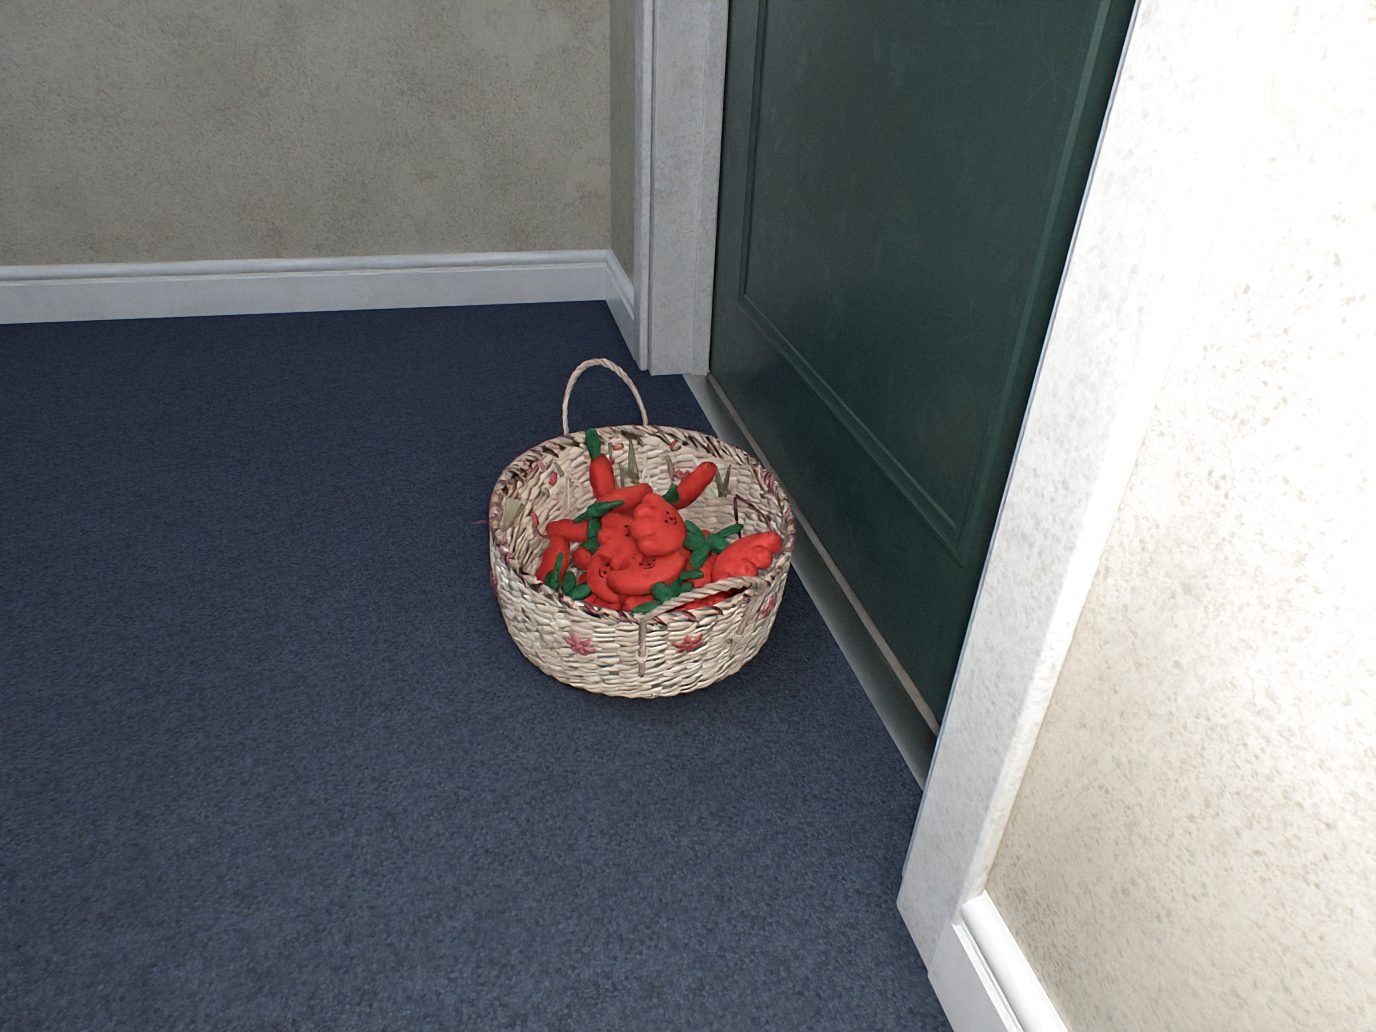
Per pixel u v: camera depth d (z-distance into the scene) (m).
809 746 0.728
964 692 0.485
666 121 1.195
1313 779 0.293
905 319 0.740
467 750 0.713
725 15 1.132
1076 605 0.394
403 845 0.634
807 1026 0.533
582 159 1.577
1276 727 0.305
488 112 1.503
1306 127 0.275
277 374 1.349
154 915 0.582
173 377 1.327
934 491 0.717
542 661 0.770
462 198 1.567
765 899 0.606
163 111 1.399
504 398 1.300
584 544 0.874
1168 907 0.365
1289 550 0.294
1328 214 0.270
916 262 0.713
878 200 0.769
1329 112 0.267
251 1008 0.532
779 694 0.780
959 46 0.624
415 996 0.541
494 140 1.529
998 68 0.582
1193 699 0.341
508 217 1.601
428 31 1.422
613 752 0.716
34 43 1.318
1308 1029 0.303
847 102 0.813
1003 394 0.603
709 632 0.711
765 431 1.142
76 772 0.681
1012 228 0.582
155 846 0.627
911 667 0.787
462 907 0.594
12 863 0.611
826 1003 0.546
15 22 1.300
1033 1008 0.455
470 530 0.992
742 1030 0.530
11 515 0.988
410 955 0.564
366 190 1.525
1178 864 0.357
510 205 1.591
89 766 0.686
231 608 0.859
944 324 0.678
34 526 0.971
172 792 0.668
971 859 0.494
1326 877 0.291
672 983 0.553
